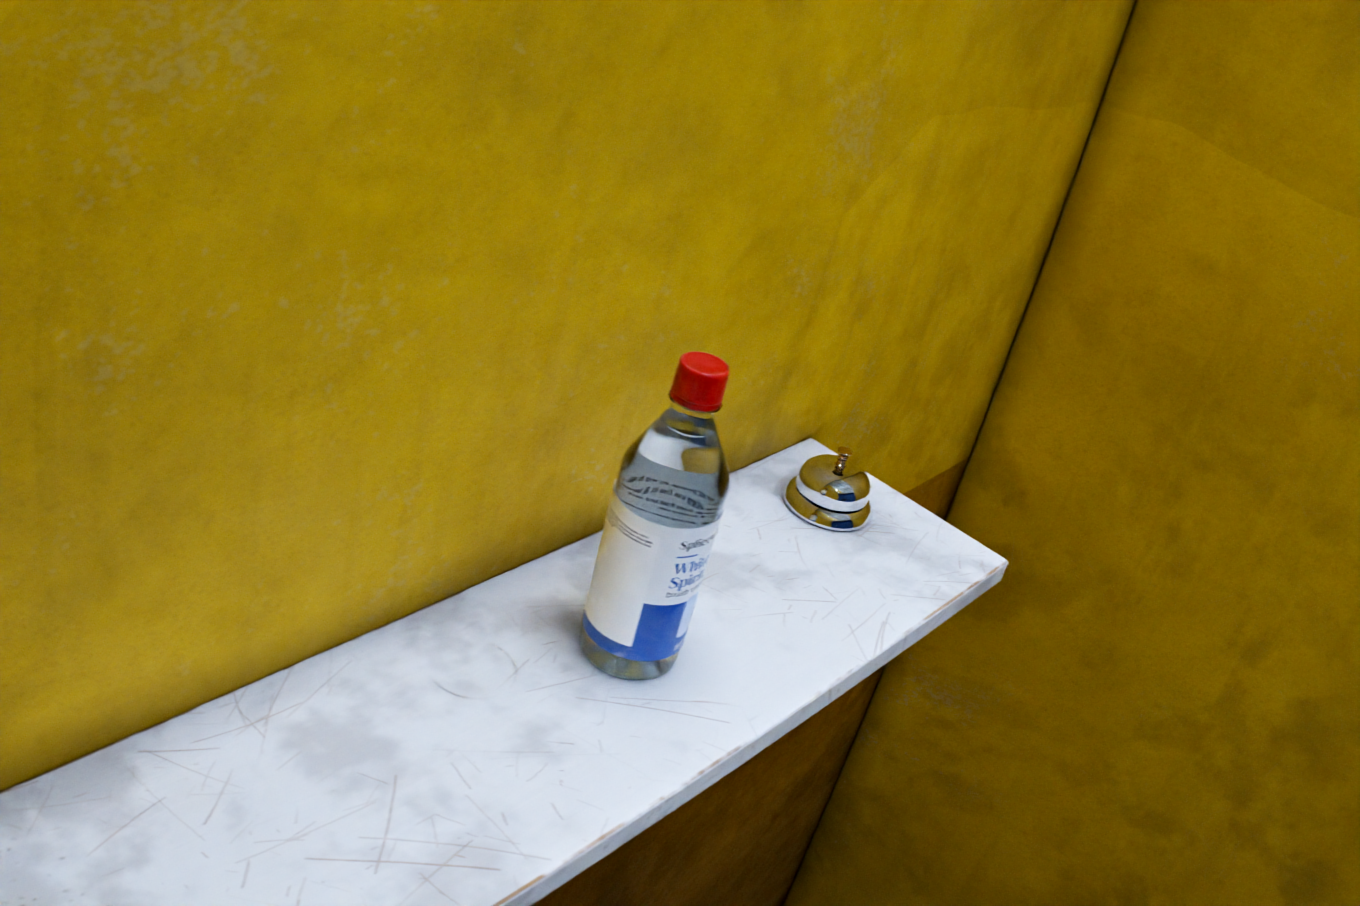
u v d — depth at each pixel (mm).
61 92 564
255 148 667
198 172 647
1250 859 1609
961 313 1485
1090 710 1718
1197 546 1560
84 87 572
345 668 912
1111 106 1484
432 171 774
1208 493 1533
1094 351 1585
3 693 710
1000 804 1854
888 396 1444
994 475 1725
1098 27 1389
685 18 873
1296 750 1533
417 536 941
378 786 828
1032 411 1664
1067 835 1791
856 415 1405
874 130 1136
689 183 974
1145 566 1614
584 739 909
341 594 908
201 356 710
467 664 946
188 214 656
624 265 965
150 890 714
